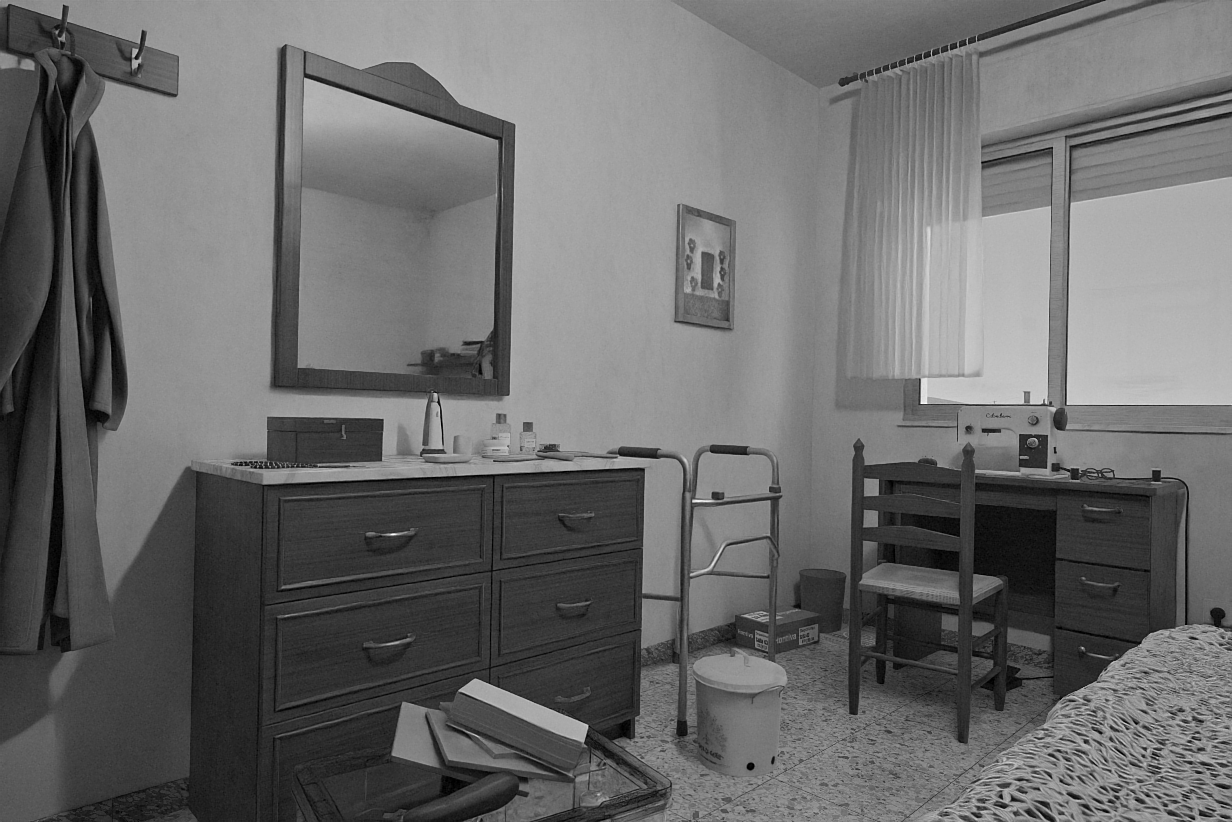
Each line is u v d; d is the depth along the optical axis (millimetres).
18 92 1579
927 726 2385
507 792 1188
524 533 1936
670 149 2985
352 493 1613
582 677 2080
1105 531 2439
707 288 3136
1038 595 2921
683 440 3060
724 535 3254
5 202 1566
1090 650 2462
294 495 1531
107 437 1695
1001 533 3019
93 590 1530
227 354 1866
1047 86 2897
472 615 1830
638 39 2853
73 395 1519
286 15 1955
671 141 2988
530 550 1950
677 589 3045
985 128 3056
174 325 1785
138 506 1738
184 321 1800
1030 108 2939
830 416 3661
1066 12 2781
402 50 2182
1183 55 2599
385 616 1672
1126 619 2394
